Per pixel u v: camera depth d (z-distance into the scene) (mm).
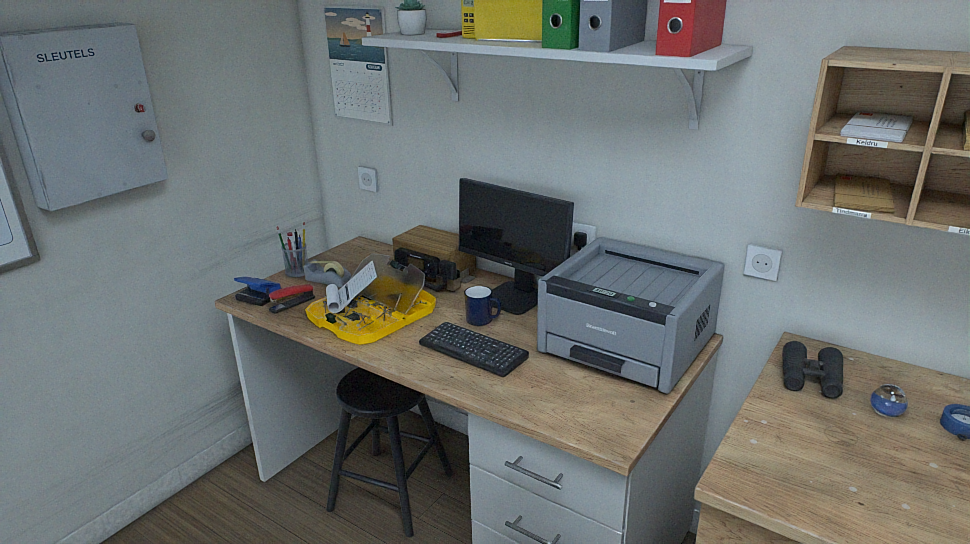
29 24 1726
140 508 2308
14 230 1789
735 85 1652
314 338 1922
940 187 1479
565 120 1948
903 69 1247
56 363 1974
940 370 1618
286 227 2568
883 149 1514
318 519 2292
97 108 1825
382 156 2411
